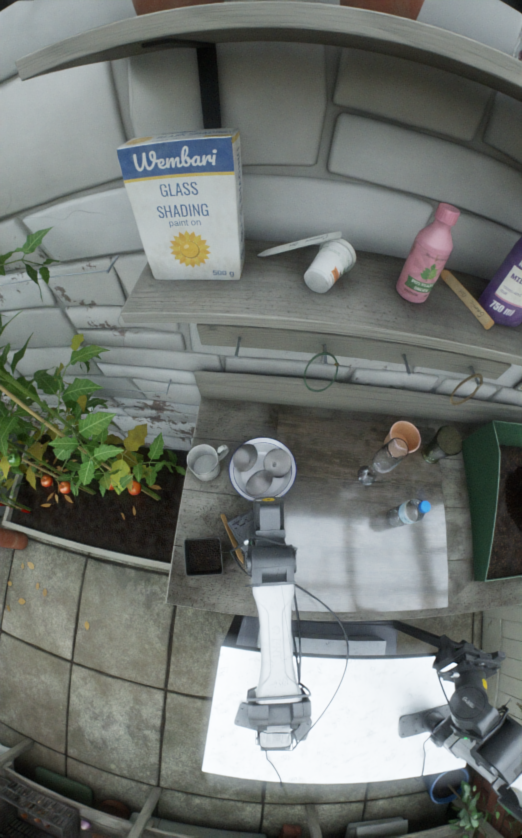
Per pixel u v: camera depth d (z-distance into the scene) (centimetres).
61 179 34.6
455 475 80.4
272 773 48.3
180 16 9.1
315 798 87.4
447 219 27.3
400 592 66.5
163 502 139.0
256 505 51.6
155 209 30.4
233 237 34.0
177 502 138.8
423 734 50.8
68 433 80.8
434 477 80.0
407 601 65.3
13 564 141.1
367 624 116.1
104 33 9.4
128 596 138.5
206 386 86.1
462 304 39.8
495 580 65.9
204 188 28.0
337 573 69.4
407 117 24.7
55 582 139.0
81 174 34.5
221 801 87.0
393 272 42.4
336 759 49.7
